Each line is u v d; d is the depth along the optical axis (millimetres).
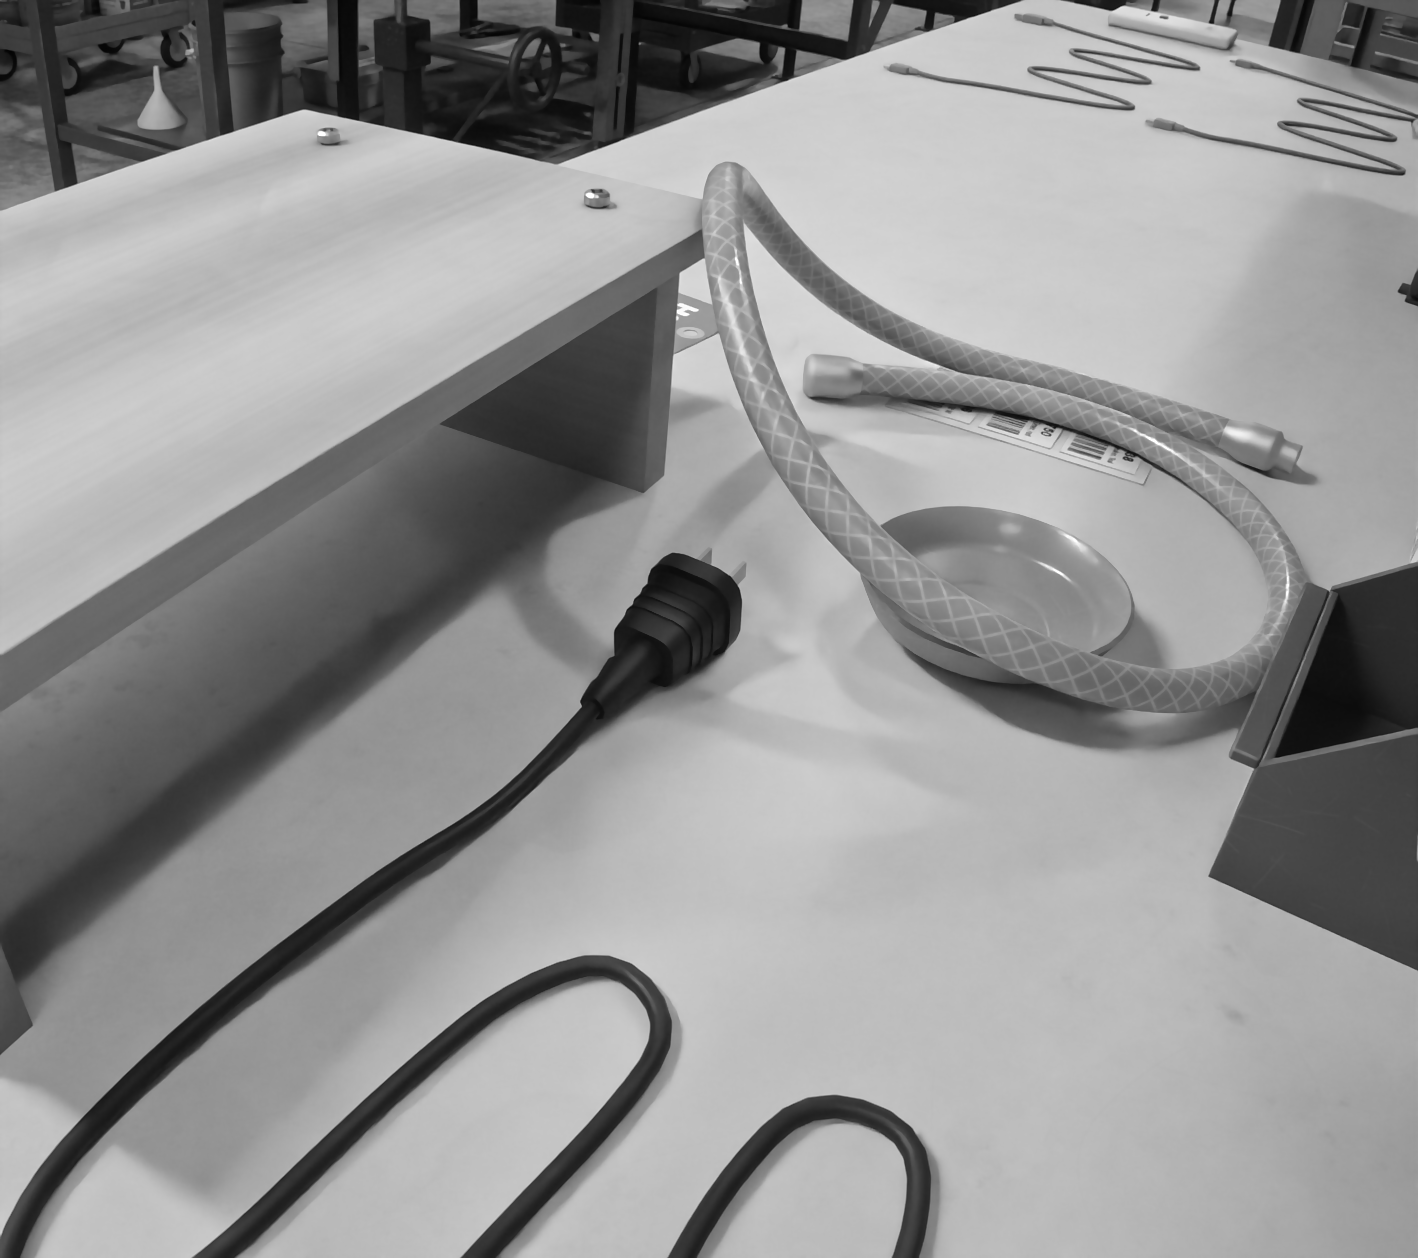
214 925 312
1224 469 516
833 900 335
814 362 554
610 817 353
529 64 2361
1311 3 2963
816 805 363
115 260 380
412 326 354
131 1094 267
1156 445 531
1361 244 823
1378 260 799
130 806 341
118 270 374
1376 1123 289
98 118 3835
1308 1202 272
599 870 337
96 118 3834
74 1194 252
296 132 493
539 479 493
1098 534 492
